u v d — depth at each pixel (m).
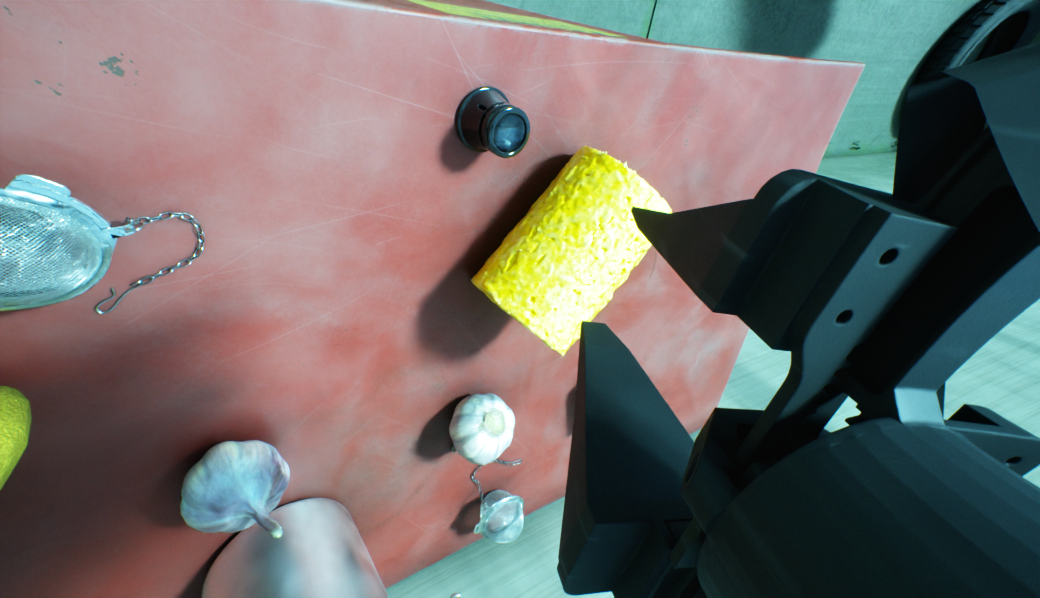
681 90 0.433
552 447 0.575
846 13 2.293
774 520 0.093
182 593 0.384
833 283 0.091
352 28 0.276
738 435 0.126
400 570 0.518
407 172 0.329
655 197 0.350
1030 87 0.079
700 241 0.116
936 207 0.099
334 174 0.304
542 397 0.522
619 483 0.146
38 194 0.223
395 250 0.349
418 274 0.369
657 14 1.725
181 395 0.315
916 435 0.096
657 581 0.141
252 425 0.351
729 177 0.529
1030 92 0.079
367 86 0.292
